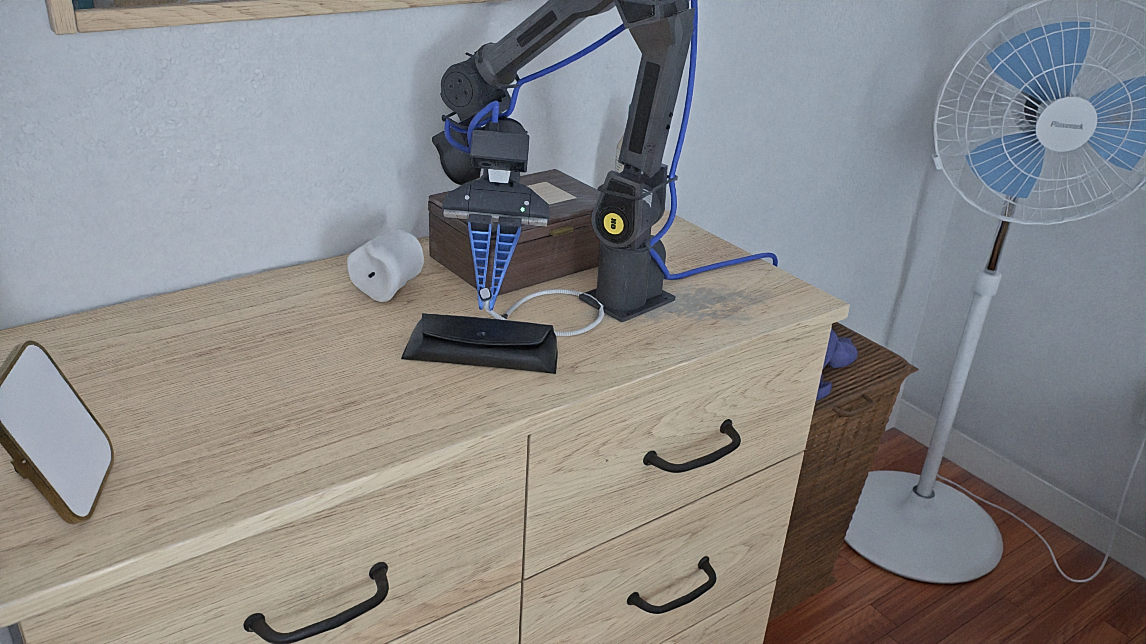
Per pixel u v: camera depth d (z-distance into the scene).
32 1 0.979
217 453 0.909
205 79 1.113
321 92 1.203
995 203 2.133
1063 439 2.140
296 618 0.931
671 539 1.267
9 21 0.975
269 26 1.130
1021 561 2.083
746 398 1.229
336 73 1.204
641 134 1.087
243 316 1.141
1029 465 2.225
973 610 1.947
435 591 1.035
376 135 1.273
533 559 1.112
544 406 1.008
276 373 1.036
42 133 1.037
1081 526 2.148
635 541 1.220
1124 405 2.008
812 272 2.004
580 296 1.221
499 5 1.298
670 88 1.058
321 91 1.202
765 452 1.313
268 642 0.884
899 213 2.104
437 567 1.020
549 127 1.437
